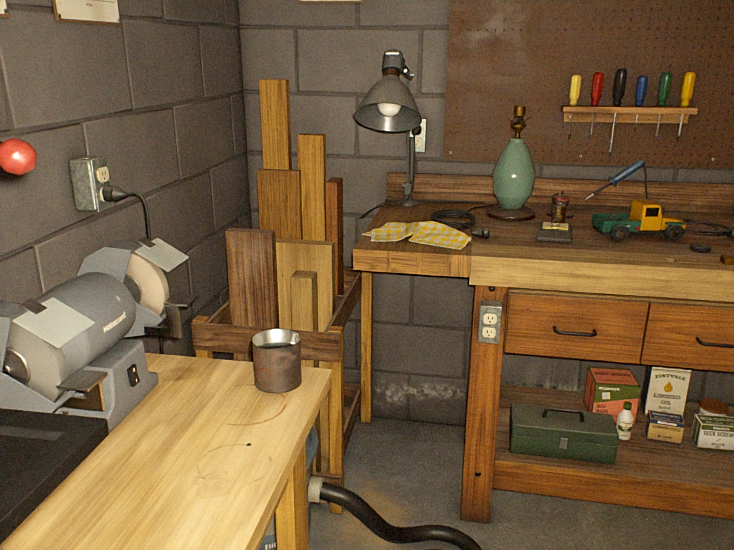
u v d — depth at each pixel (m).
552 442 1.903
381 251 1.641
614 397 2.075
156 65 1.609
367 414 2.475
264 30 2.106
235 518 0.826
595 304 1.679
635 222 1.713
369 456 2.284
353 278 2.325
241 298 1.918
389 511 2.016
